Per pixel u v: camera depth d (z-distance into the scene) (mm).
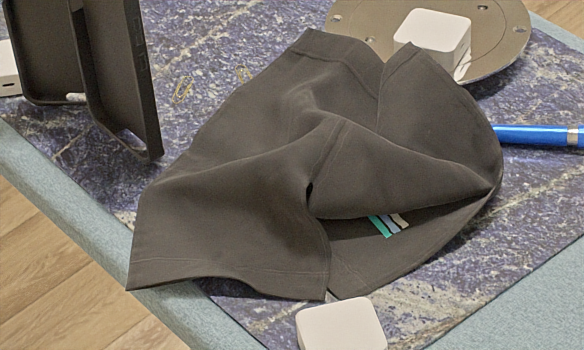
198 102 965
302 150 838
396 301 808
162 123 949
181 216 872
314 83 938
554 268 824
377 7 1010
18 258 2147
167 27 1037
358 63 952
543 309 800
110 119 951
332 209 838
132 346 1993
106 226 877
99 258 875
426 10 970
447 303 805
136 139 938
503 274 820
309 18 1034
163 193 881
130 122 930
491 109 939
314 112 876
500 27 981
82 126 952
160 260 840
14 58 947
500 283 814
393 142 885
